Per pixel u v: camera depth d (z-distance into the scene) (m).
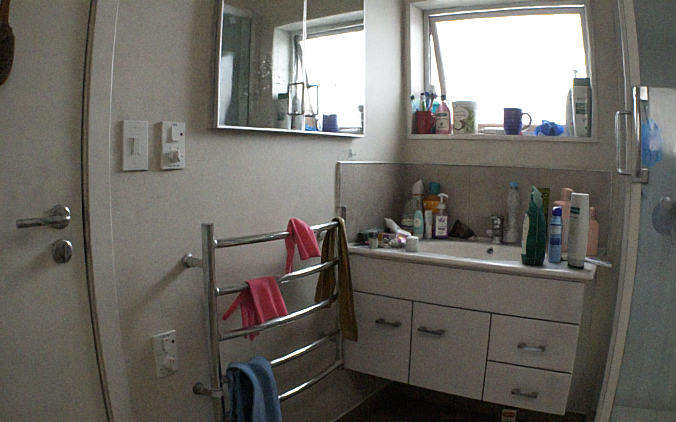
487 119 2.301
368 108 1.944
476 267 1.553
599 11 1.643
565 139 1.788
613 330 1.293
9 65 0.790
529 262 1.483
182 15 1.174
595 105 1.701
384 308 1.777
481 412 2.085
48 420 0.925
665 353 1.604
